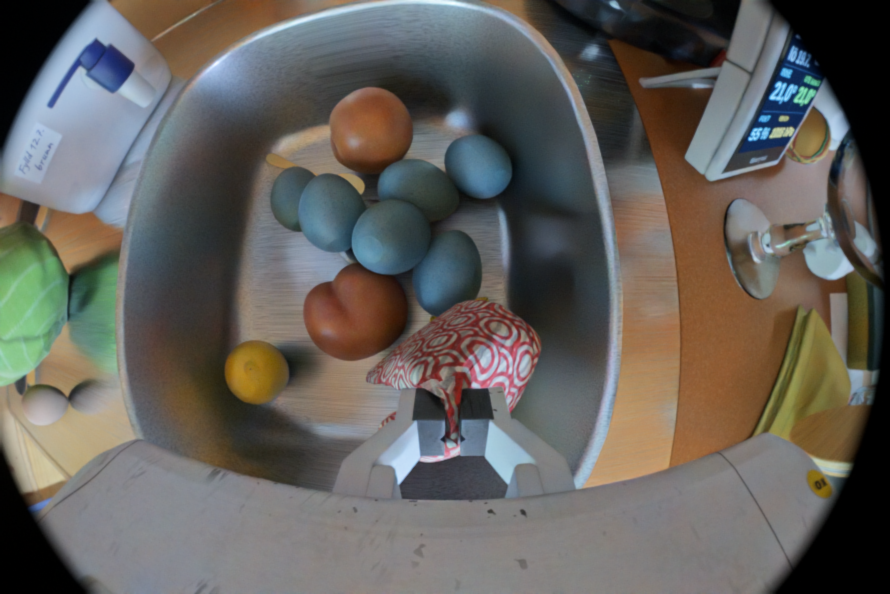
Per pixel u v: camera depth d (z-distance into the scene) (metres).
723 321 0.112
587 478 0.113
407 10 0.157
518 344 0.125
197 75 0.159
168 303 0.192
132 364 0.149
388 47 0.196
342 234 0.215
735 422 0.106
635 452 0.112
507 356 0.118
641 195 0.122
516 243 0.263
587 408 0.129
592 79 0.129
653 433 0.112
